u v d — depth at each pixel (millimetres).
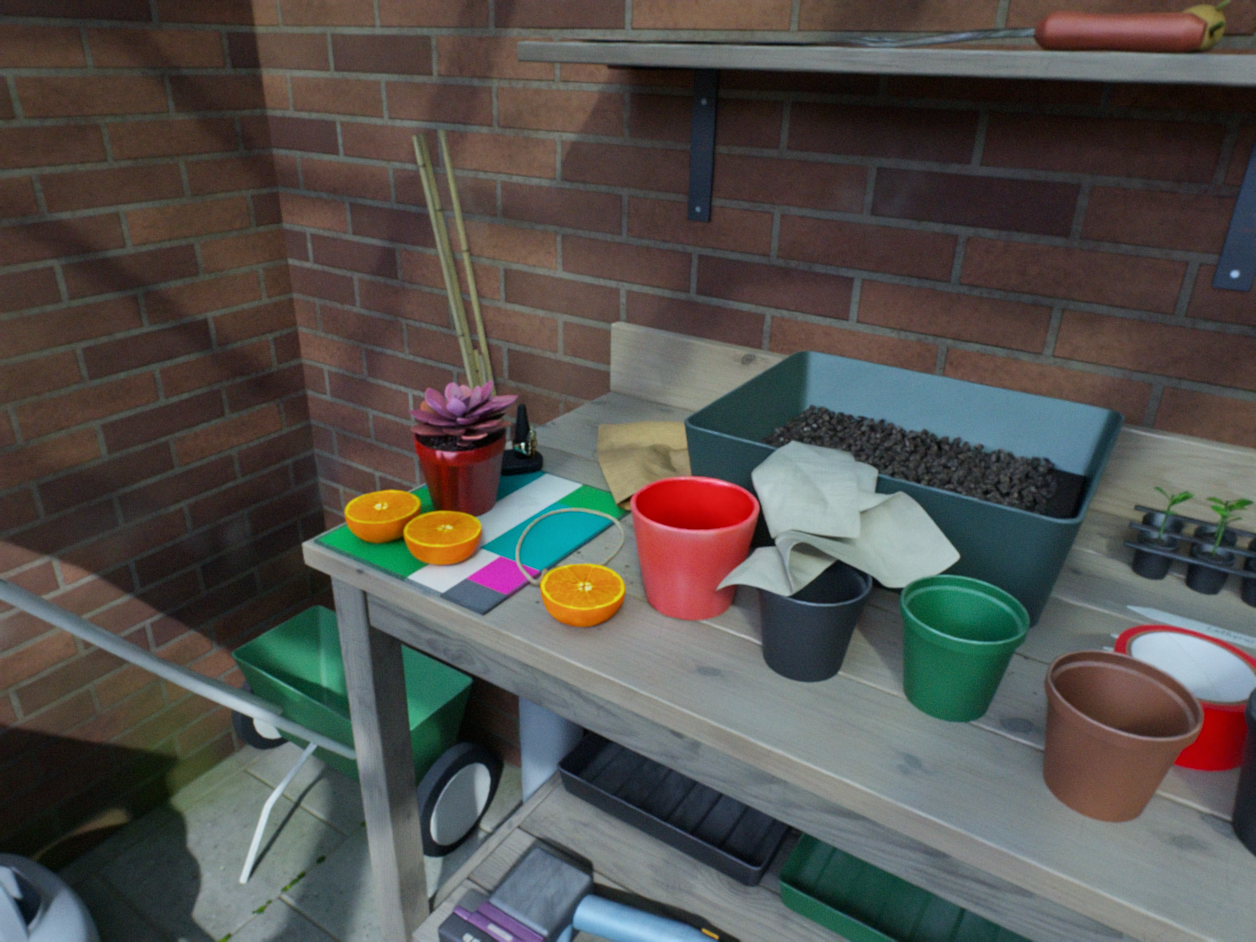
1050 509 868
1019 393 965
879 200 1008
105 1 1261
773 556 706
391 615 879
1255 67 629
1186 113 829
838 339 1093
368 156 1417
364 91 1374
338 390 1668
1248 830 555
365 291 1531
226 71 1433
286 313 1641
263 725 1750
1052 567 721
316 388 1702
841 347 1094
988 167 935
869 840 644
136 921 1450
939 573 777
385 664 943
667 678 700
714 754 700
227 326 1547
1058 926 582
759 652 733
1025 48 880
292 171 1527
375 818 1032
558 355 1345
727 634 754
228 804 1677
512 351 1394
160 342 1454
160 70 1347
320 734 1460
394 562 840
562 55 927
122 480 1458
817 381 1086
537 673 786
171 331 1465
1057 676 599
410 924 1102
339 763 1611
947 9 906
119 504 1464
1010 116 908
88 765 1534
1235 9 784
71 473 1386
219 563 1654
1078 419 939
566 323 1316
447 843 1552
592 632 753
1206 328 879
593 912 1068
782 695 684
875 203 1012
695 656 726
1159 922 514
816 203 1049
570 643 738
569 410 1372
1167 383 914
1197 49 734
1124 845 560
